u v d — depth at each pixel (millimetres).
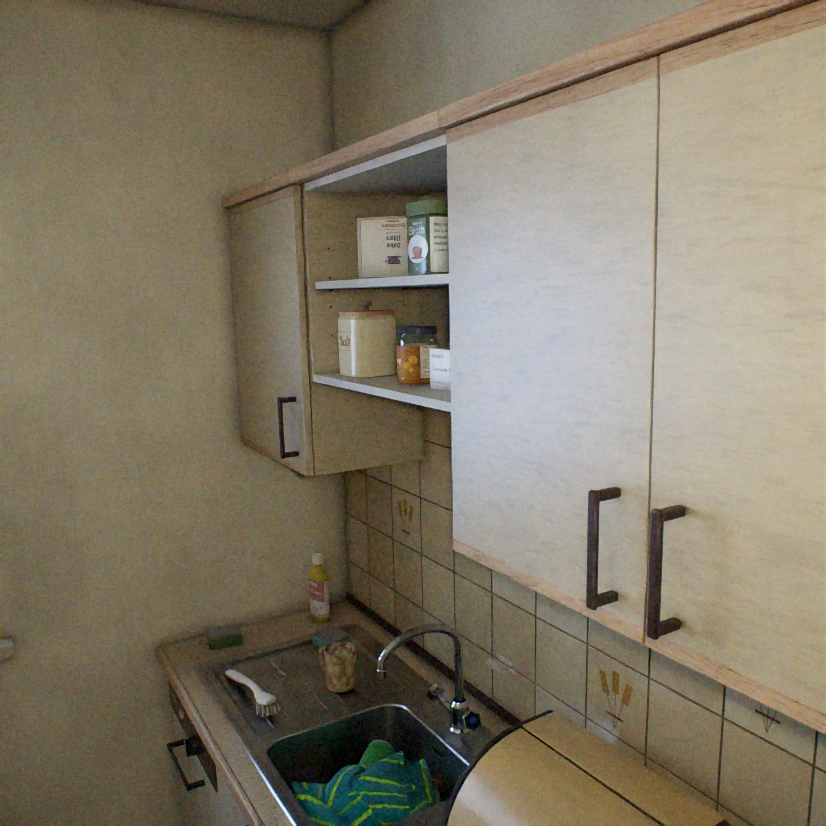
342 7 1912
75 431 1886
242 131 2007
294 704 1759
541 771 1212
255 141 2028
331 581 2322
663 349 792
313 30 2071
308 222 1617
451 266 1120
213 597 2131
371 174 1405
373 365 1575
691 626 797
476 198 1049
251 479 2146
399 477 1988
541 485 991
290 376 1734
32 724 1917
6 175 1734
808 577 674
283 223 1676
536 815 1147
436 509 1841
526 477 1017
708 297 737
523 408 1007
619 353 847
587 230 870
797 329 659
